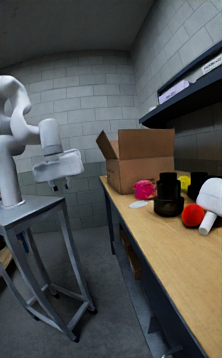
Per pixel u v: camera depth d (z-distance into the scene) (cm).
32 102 176.4
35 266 130.9
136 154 65.2
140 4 75.7
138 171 67.3
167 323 16.7
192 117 97.6
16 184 53.3
